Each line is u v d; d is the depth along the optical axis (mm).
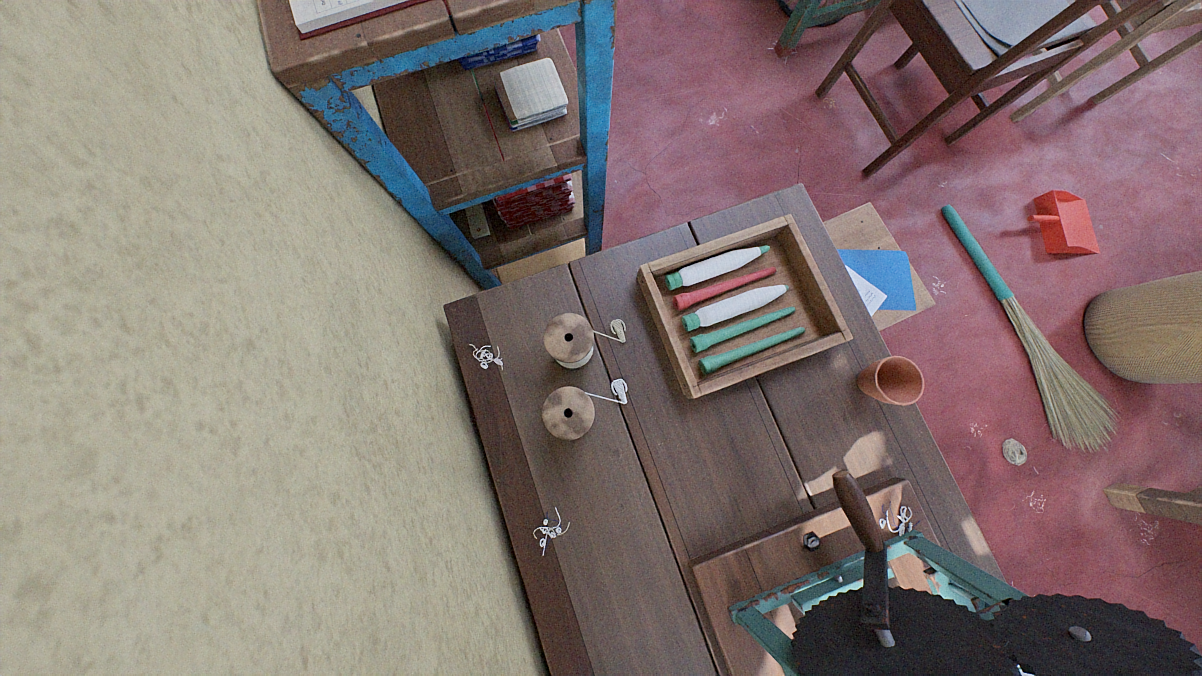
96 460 145
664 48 1552
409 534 329
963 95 1045
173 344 189
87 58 194
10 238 142
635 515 519
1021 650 278
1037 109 1485
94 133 185
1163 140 1455
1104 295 1286
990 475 1219
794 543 489
